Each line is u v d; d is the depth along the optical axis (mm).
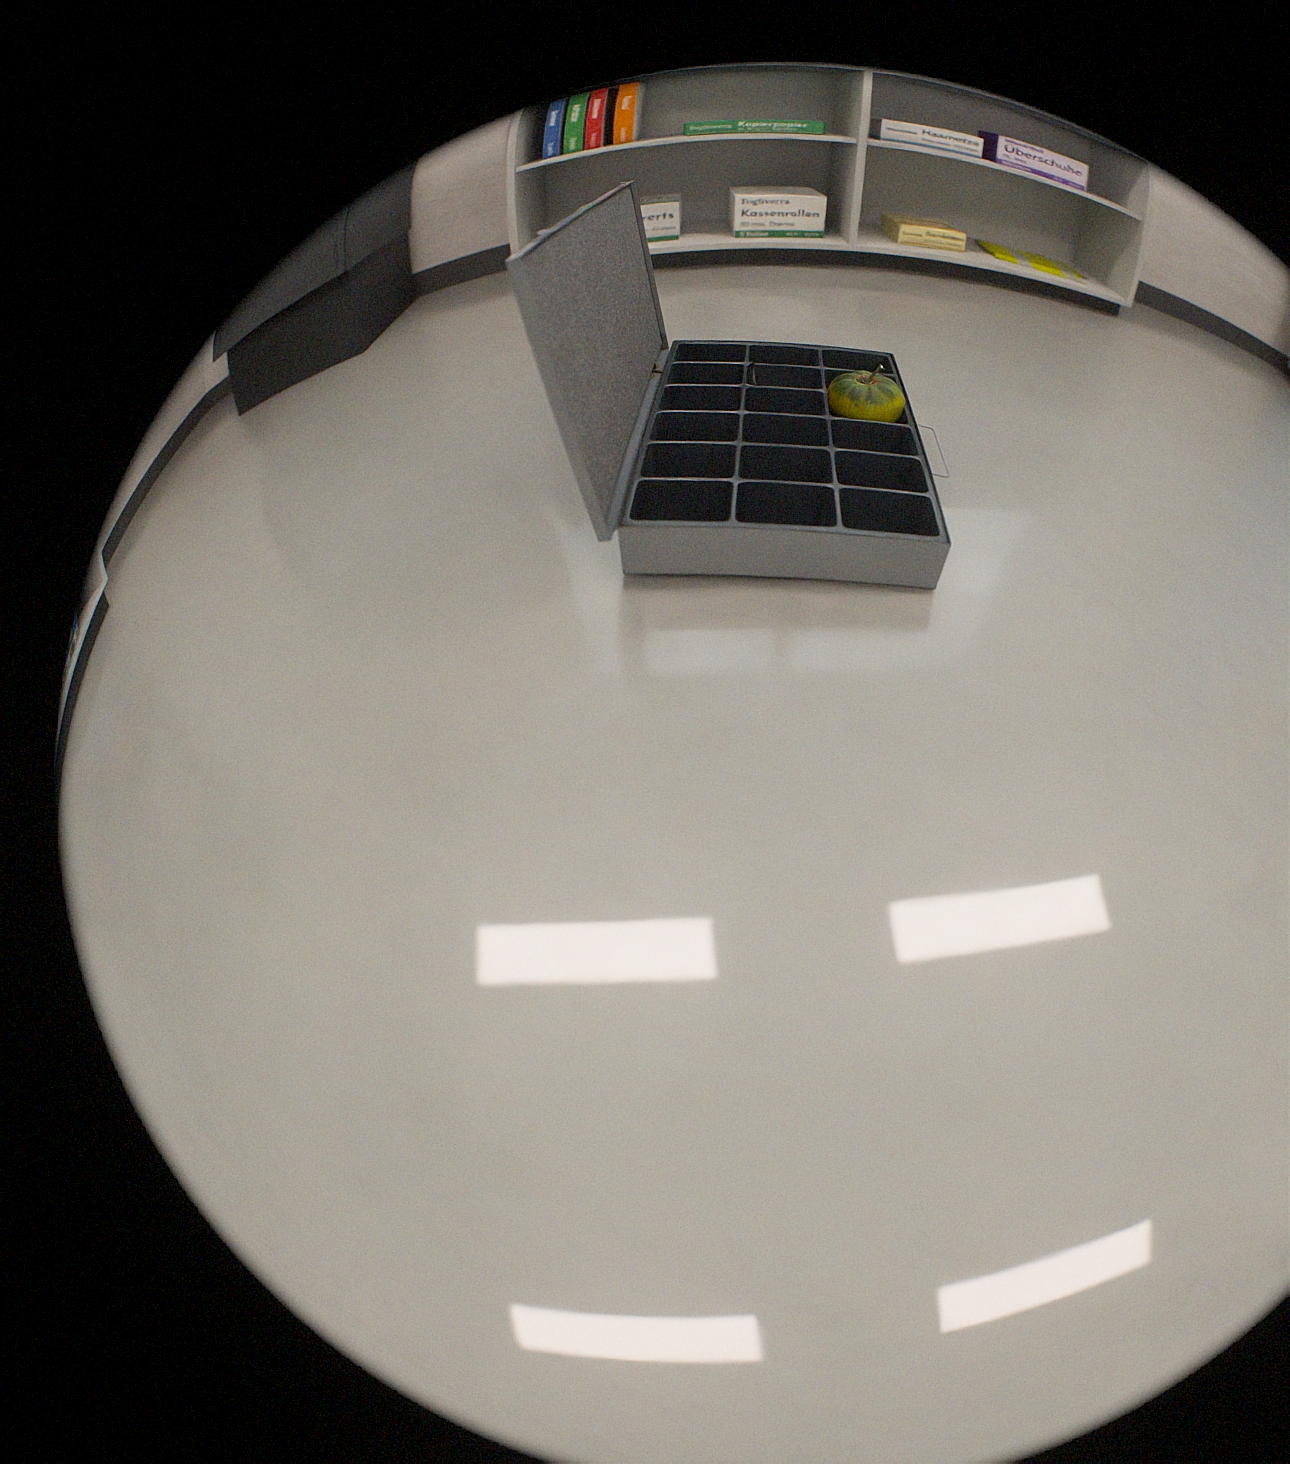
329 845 498
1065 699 600
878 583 648
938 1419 286
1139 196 796
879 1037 455
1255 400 1137
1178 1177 391
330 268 690
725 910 495
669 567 627
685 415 687
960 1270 367
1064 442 827
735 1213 390
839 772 553
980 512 723
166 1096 336
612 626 616
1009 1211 390
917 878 513
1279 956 481
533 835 515
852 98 690
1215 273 1158
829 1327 345
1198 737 590
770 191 1025
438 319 1076
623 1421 279
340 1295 291
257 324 697
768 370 762
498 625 615
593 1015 453
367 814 515
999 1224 385
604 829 521
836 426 703
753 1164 408
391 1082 411
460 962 463
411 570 654
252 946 445
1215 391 1085
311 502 734
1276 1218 347
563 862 506
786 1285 363
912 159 1024
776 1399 306
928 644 621
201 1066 374
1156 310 1406
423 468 752
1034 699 598
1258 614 692
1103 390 949
